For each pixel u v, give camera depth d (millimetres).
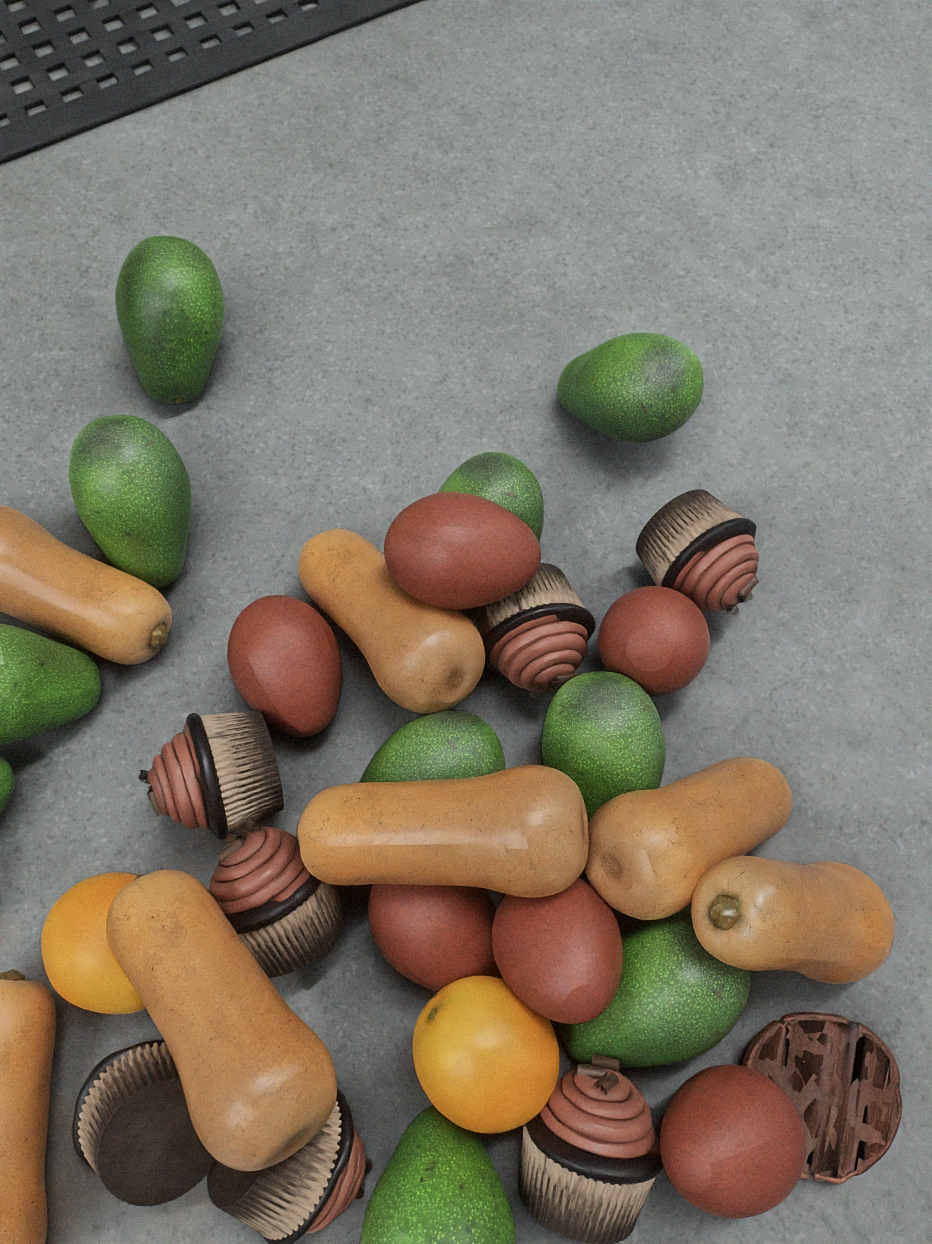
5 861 504
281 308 639
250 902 436
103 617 507
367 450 600
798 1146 408
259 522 580
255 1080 363
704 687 548
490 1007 419
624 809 428
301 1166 403
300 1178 402
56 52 715
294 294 644
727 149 700
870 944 446
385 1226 387
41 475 589
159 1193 410
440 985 452
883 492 597
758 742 537
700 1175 389
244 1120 358
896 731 541
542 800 403
